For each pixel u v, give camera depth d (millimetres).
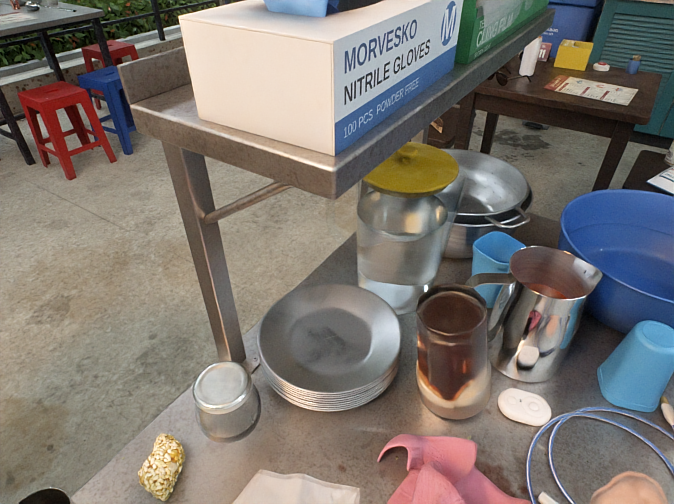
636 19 2696
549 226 839
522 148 3020
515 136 3169
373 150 317
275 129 307
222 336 542
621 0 2686
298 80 276
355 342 576
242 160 323
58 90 2547
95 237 2216
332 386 510
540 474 480
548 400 550
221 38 289
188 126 336
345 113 287
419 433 515
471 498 457
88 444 1386
